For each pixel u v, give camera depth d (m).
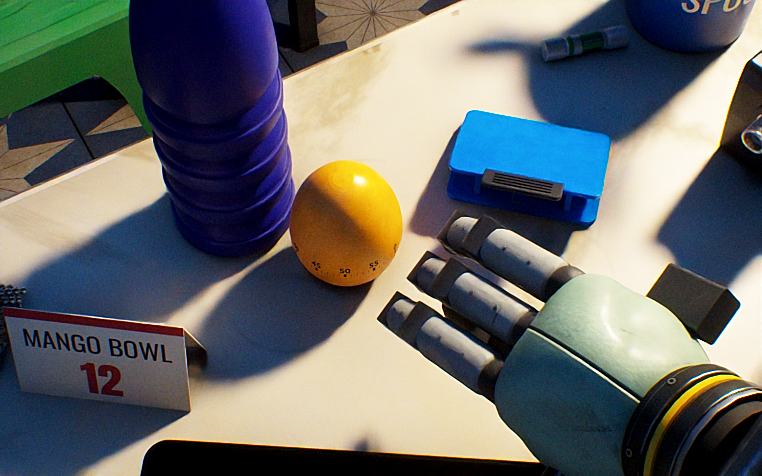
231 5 0.543
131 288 0.680
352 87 0.756
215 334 0.664
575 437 0.466
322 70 0.764
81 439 0.632
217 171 0.620
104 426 0.635
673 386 0.444
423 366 0.652
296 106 0.749
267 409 0.639
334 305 0.673
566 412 0.464
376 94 0.753
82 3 1.195
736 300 0.485
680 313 0.486
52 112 1.696
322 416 0.637
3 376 0.652
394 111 0.746
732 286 0.676
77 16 1.183
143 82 0.581
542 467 0.561
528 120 0.730
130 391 0.635
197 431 0.633
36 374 0.636
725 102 0.746
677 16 0.740
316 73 0.763
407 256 0.689
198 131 0.594
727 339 0.658
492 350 0.499
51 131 1.678
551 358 0.464
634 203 0.707
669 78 0.757
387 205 0.635
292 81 0.759
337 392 0.644
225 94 0.571
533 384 0.467
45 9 1.190
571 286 0.481
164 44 0.549
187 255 0.691
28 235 0.700
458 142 0.706
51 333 0.615
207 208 0.649
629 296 0.482
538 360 0.467
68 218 0.706
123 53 1.223
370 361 0.654
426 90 0.754
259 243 0.679
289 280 0.682
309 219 0.631
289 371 0.651
